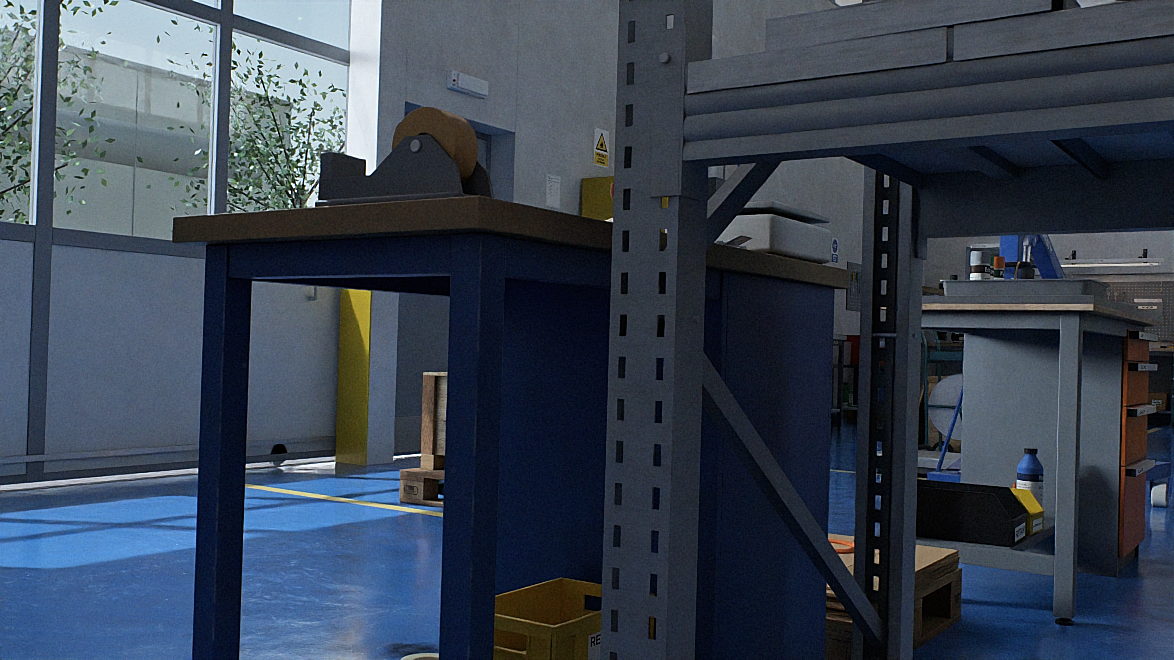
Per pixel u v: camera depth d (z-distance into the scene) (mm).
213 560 1612
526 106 7474
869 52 1129
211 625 1611
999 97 1056
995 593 3370
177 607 2899
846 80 1144
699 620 1870
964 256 14417
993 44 1058
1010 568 3074
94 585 3122
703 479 1873
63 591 3039
